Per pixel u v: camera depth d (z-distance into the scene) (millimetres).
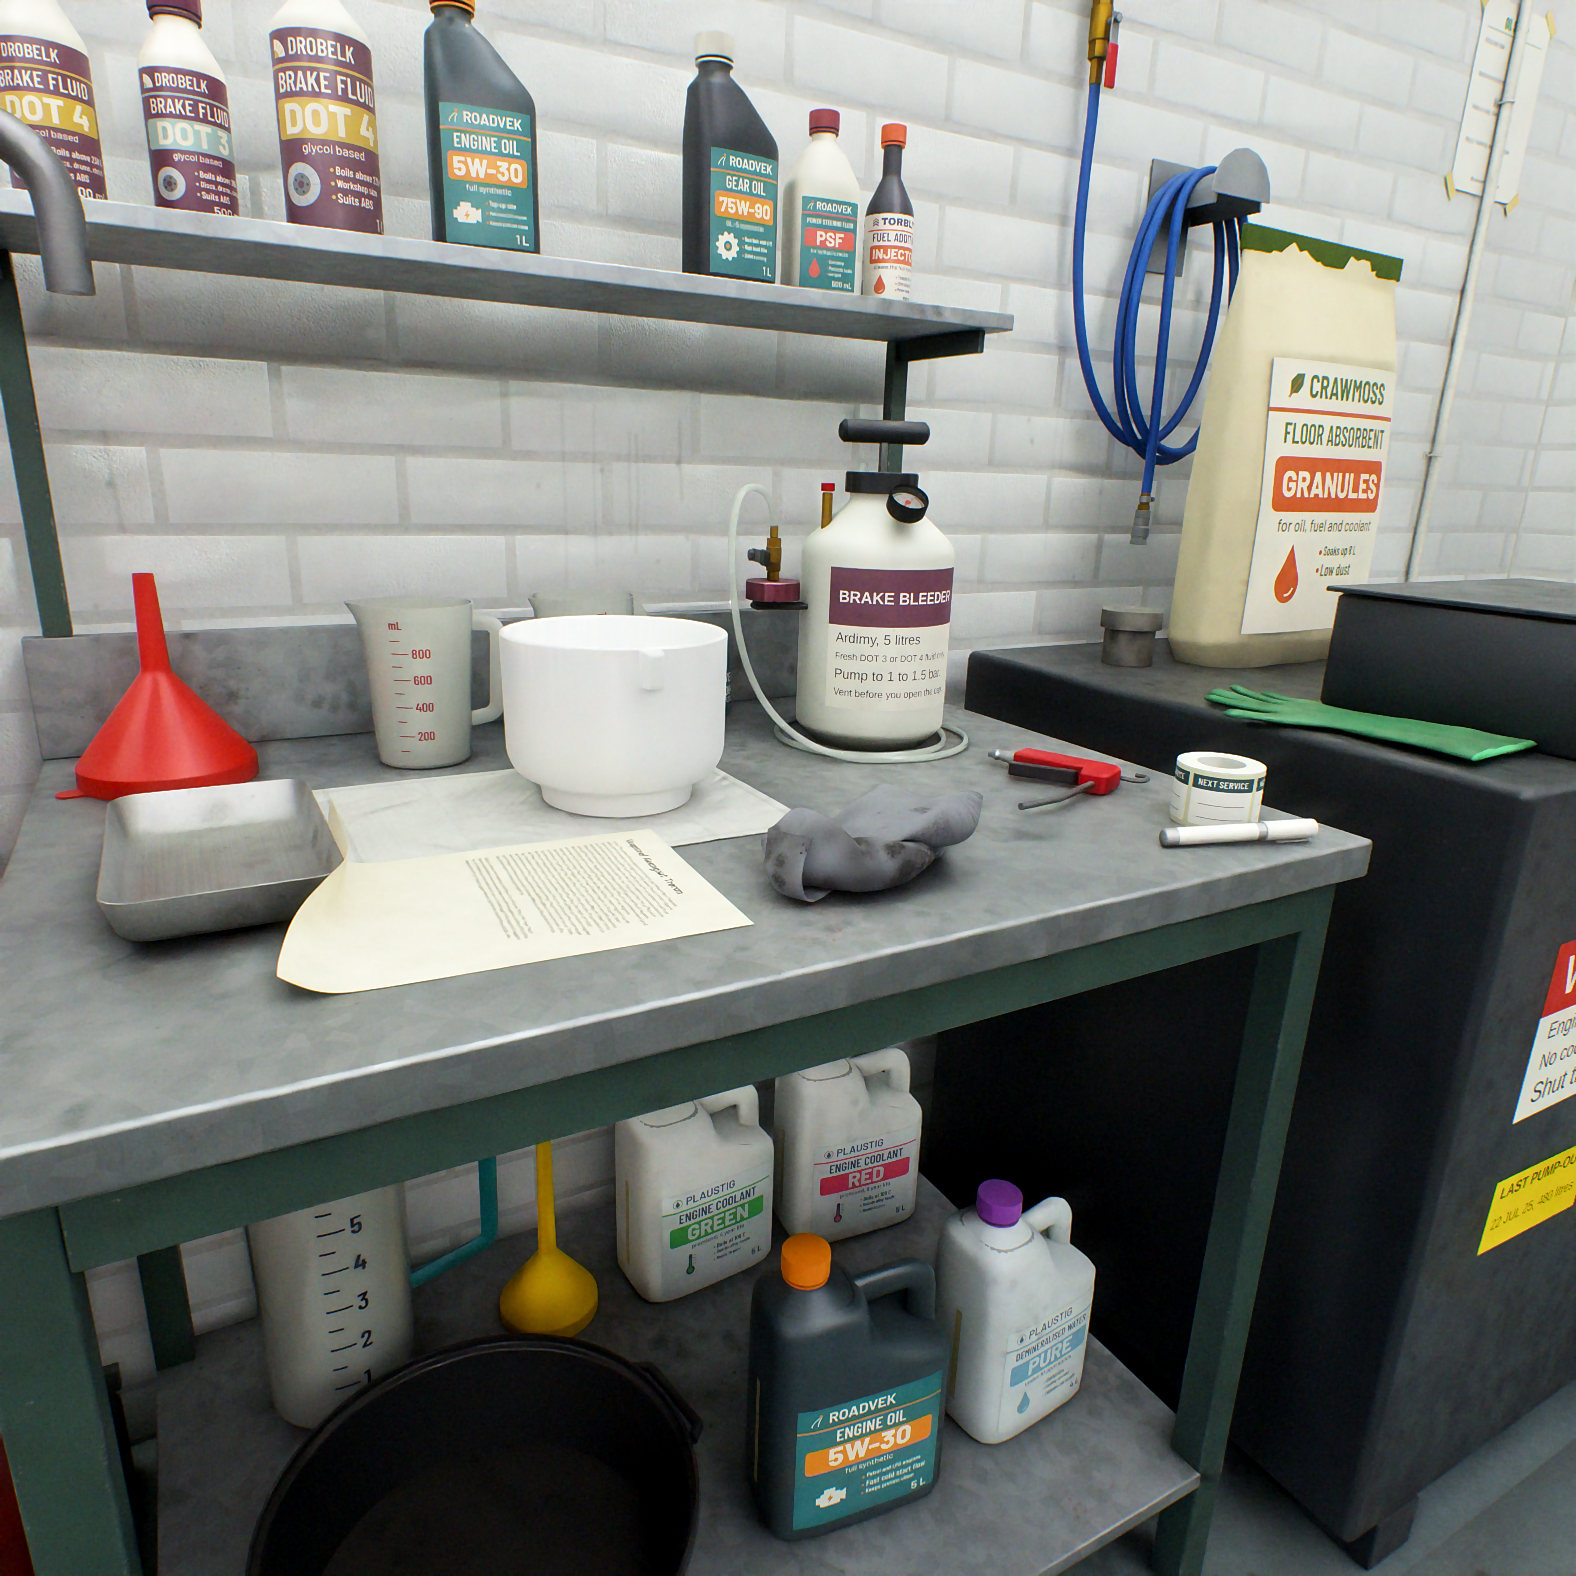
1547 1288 1267
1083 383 1622
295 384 1114
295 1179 555
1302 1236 1182
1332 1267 1154
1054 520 1666
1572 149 2048
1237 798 934
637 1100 648
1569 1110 1153
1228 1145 1057
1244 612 1450
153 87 879
